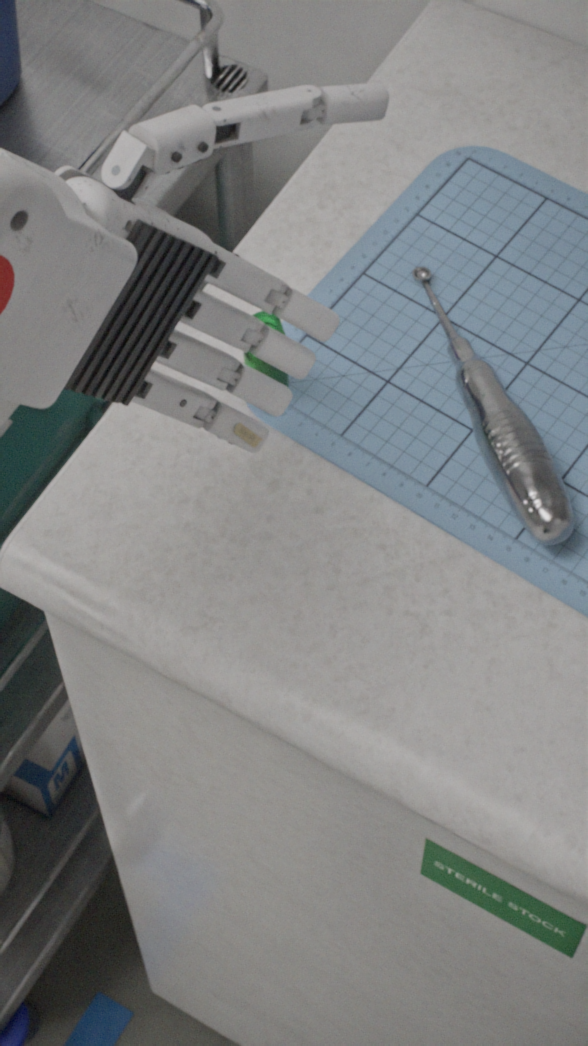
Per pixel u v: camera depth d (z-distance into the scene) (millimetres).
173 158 620
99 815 1412
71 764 1402
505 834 697
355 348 828
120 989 1547
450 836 775
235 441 740
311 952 1052
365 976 1027
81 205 587
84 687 897
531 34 949
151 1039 1521
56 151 950
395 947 949
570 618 745
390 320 837
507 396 783
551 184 884
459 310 839
